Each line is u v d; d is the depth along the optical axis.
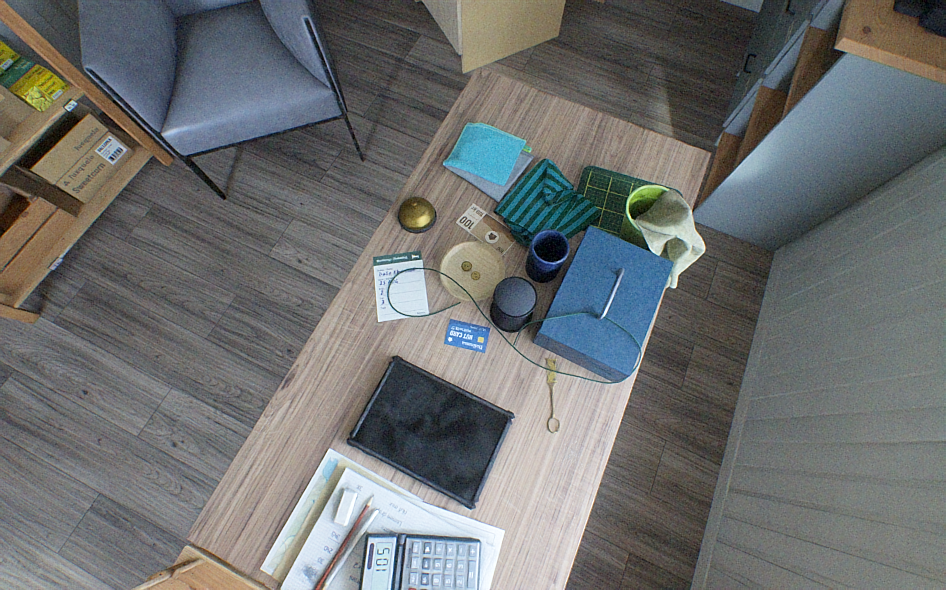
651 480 1.547
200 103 1.511
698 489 1.539
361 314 0.856
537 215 0.919
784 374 1.464
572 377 0.821
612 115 2.108
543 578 0.708
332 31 2.264
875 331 1.156
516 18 2.043
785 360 1.481
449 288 0.864
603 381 0.820
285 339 1.698
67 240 1.706
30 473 1.518
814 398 1.269
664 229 0.789
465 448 0.760
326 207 1.904
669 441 1.593
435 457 0.754
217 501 0.738
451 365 0.825
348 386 0.808
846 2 1.144
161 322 1.712
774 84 1.687
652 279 0.796
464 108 1.037
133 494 1.501
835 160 1.368
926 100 1.113
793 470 1.236
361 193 1.931
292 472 0.756
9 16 1.282
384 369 0.820
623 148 1.005
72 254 1.805
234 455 1.550
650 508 1.516
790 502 1.196
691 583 1.440
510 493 0.751
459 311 0.862
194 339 1.691
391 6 2.334
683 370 1.685
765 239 1.820
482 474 0.746
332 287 1.776
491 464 0.750
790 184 1.522
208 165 1.967
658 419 1.620
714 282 1.815
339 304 0.863
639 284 0.792
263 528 0.725
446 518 0.729
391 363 0.806
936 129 1.163
